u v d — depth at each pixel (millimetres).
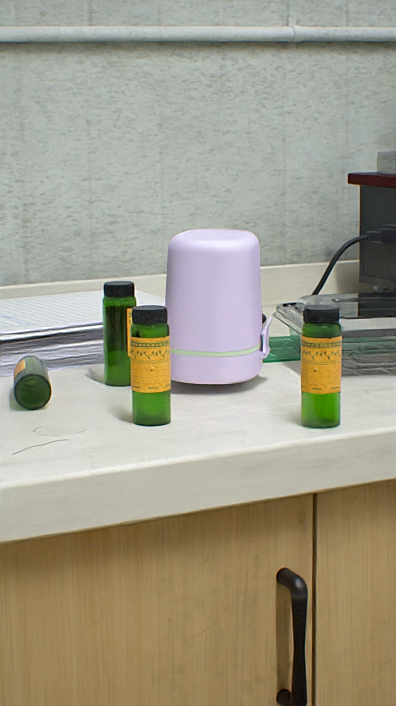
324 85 1773
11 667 979
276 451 1024
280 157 1760
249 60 1715
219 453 1003
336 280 1813
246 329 1196
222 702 1071
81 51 1608
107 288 1231
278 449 1025
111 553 1002
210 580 1047
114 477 963
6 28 1543
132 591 1016
